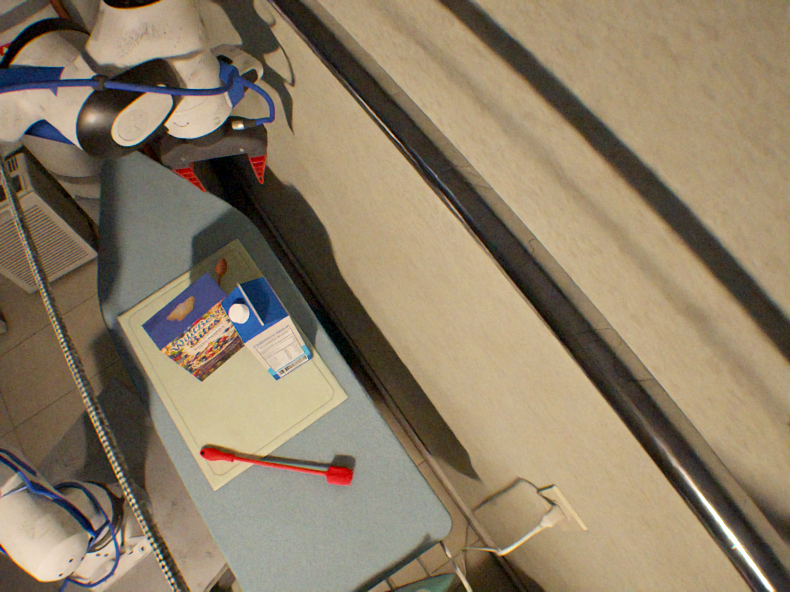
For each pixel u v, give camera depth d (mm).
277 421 1051
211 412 1060
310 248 1548
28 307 2128
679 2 189
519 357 565
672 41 202
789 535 304
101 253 1198
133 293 1159
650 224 278
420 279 730
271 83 841
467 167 223
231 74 576
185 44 509
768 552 166
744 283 240
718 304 264
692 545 437
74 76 470
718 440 326
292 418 1052
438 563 1751
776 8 157
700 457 178
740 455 312
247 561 961
